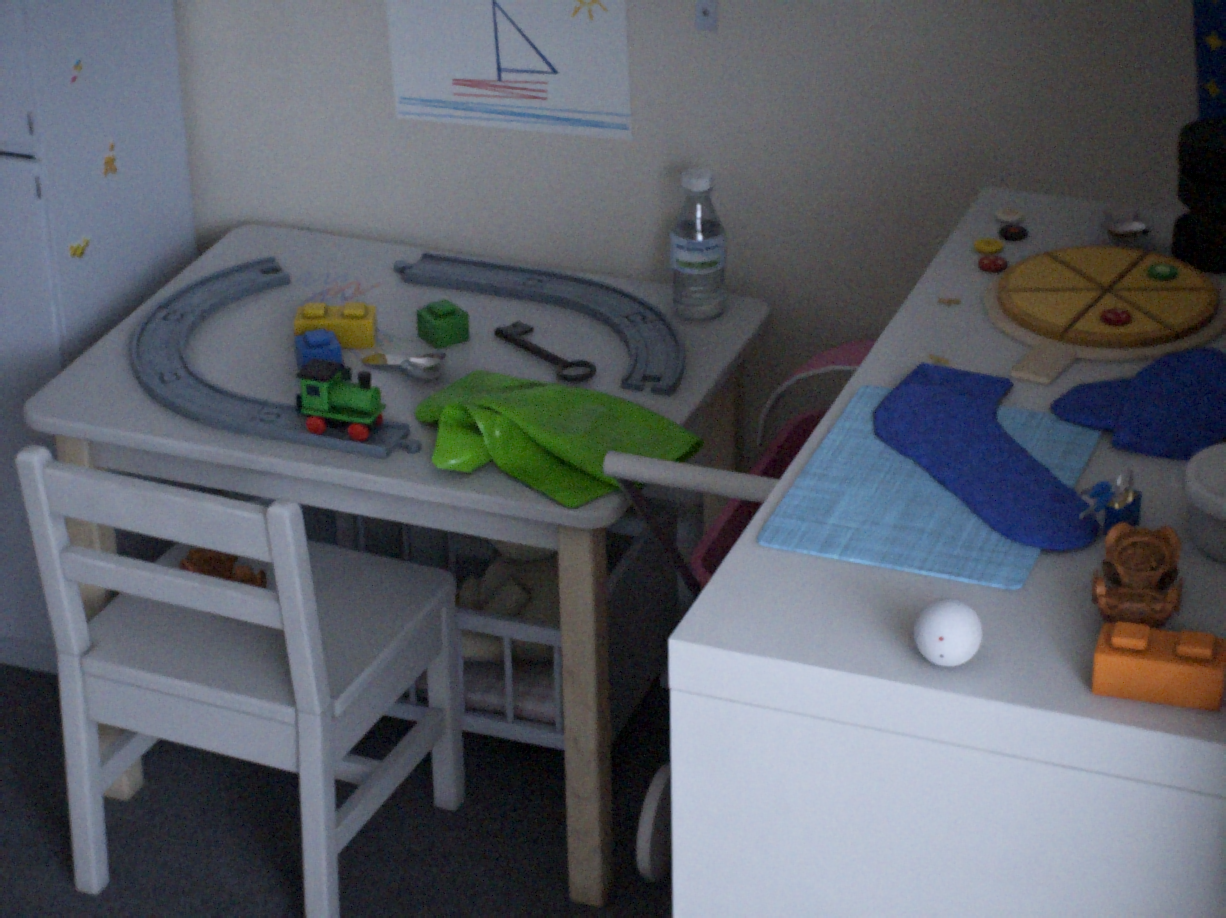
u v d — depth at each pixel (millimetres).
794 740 1914
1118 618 1883
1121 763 1830
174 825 3065
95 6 3046
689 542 3270
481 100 3131
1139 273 2345
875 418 2158
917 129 2962
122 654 2850
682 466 2551
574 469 2749
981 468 2084
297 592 2670
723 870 1985
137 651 2854
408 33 3126
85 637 2854
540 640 3027
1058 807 1862
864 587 1965
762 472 2959
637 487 2723
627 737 3190
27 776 3148
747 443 3205
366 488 2764
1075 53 2864
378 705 2870
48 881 2985
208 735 2827
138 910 2940
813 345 3119
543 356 2950
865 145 2991
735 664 1904
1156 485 2078
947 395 2181
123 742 2977
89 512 2734
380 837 3039
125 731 2994
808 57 2970
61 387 2926
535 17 3062
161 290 3118
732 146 3047
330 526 3353
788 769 1926
